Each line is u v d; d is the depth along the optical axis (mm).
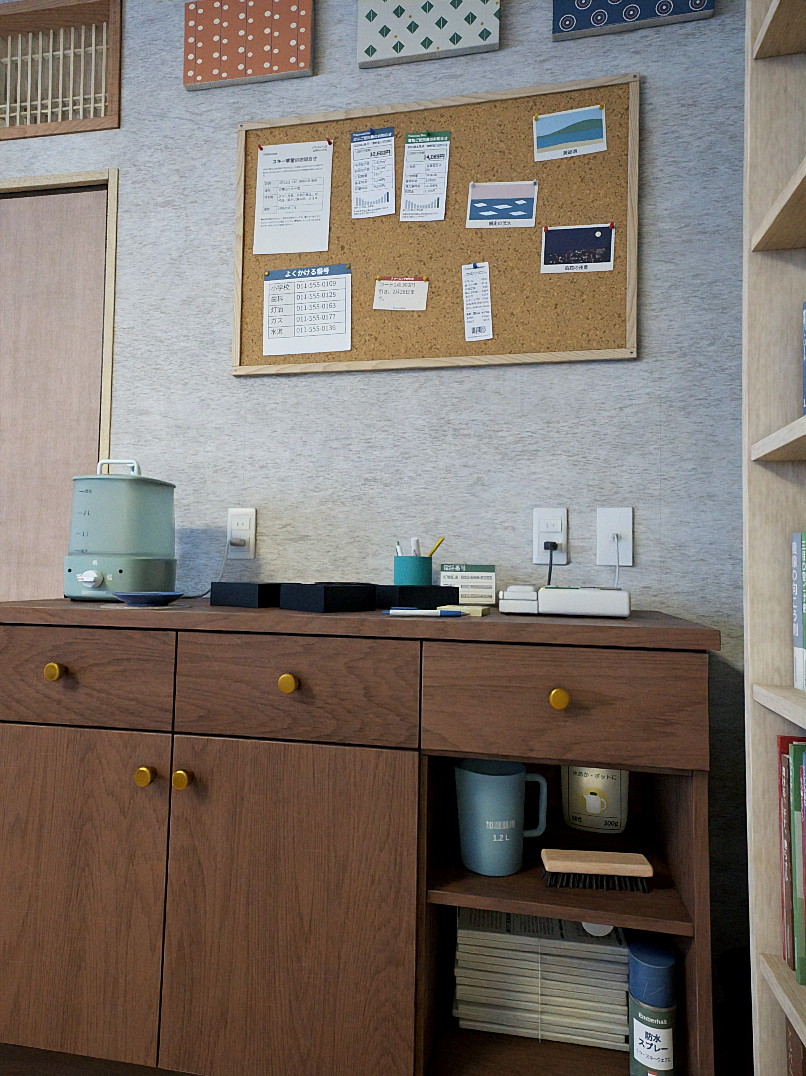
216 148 1592
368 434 1481
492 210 1439
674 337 1364
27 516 1662
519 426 1416
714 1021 1278
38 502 1658
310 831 1000
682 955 980
